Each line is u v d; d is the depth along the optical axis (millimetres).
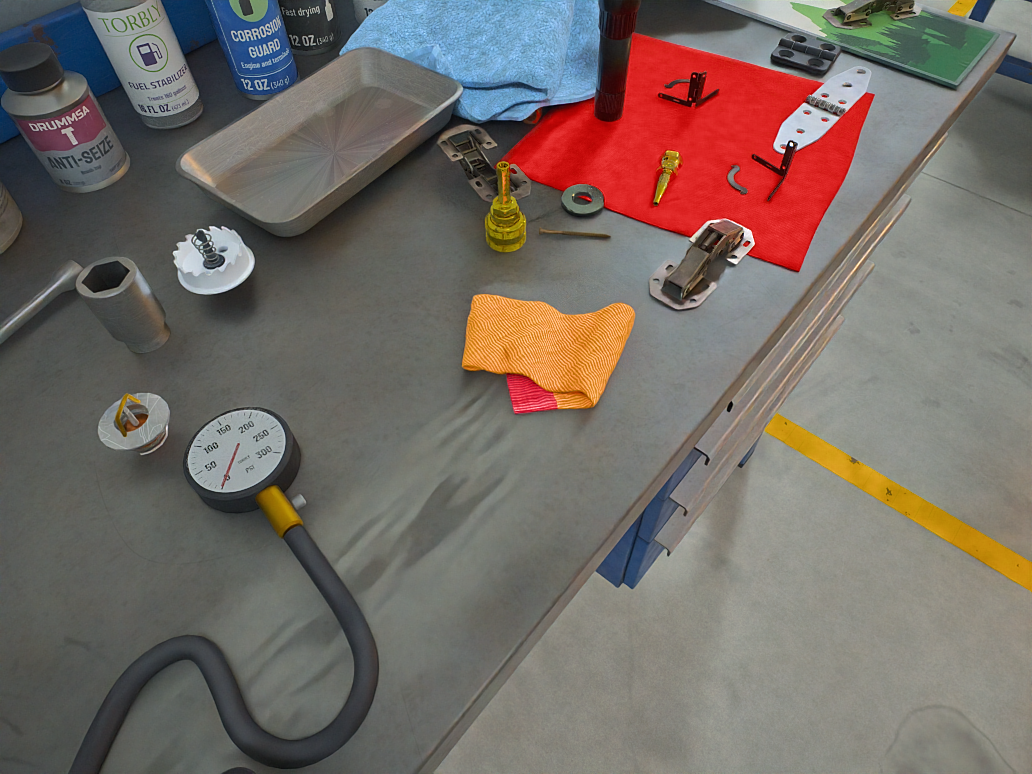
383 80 690
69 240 582
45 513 435
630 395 482
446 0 701
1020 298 1735
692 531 1382
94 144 597
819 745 1156
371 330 520
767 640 1256
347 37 772
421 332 518
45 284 553
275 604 399
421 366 499
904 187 710
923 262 1813
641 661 1238
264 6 640
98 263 474
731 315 524
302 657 382
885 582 1316
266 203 590
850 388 1581
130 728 362
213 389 490
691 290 537
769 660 1236
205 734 360
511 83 651
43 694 372
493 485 442
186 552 418
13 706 369
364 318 527
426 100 671
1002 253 1829
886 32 754
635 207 595
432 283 548
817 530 1379
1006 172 2025
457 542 420
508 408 477
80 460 458
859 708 1188
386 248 572
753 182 614
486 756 1152
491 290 543
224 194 550
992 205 1941
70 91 568
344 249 572
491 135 661
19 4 638
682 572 1333
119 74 631
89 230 589
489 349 488
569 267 556
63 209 606
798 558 1346
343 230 585
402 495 439
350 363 502
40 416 479
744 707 1191
